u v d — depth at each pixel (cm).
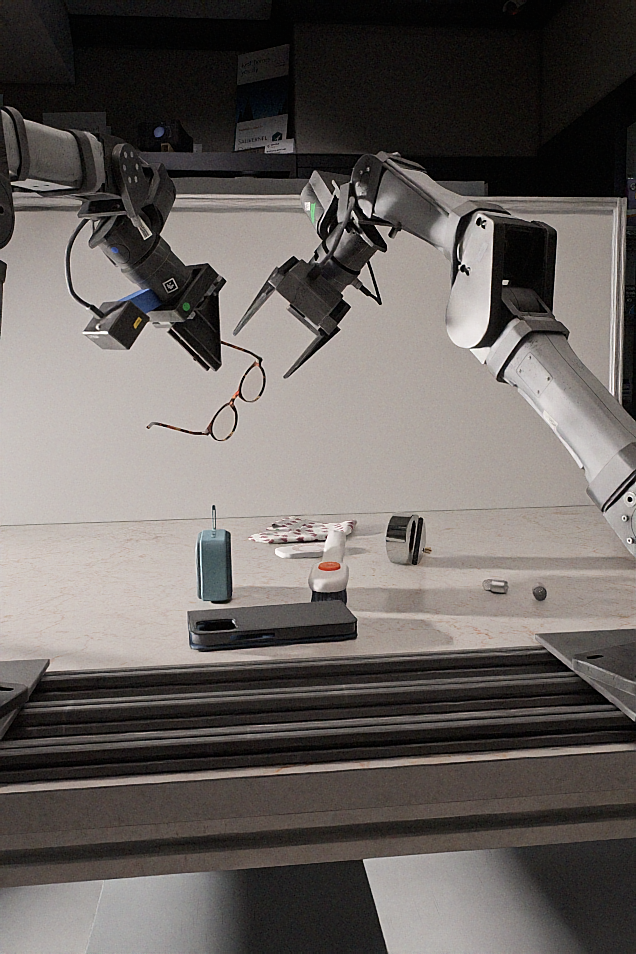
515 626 84.9
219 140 407.0
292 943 93.3
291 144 378.0
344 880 105.0
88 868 53.7
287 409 158.4
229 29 395.5
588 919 133.2
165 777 53.2
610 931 130.2
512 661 70.3
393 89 380.3
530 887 141.9
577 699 63.8
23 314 151.1
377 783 54.2
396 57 378.9
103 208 86.2
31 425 153.4
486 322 75.6
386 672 69.5
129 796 52.4
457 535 136.7
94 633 85.0
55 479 155.0
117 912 99.4
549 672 70.7
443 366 160.8
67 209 149.9
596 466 68.3
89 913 136.9
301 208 154.5
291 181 239.9
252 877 106.0
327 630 80.9
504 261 80.5
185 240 152.8
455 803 56.0
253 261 154.6
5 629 87.0
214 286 93.9
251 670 67.8
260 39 399.8
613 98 312.2
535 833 56.9
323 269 92.6
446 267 158.8
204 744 53.8
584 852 152.2
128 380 154.5
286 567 114.6
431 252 158.1
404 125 382.6
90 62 396.6
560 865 148.2
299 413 158.7
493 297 75.0
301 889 103.3
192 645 79.2
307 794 53.7
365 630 84.4
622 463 65.7
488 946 127.2
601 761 55.8
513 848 153.9
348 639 81.5
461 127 385.6
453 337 79.4
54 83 395.2
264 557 121.7
